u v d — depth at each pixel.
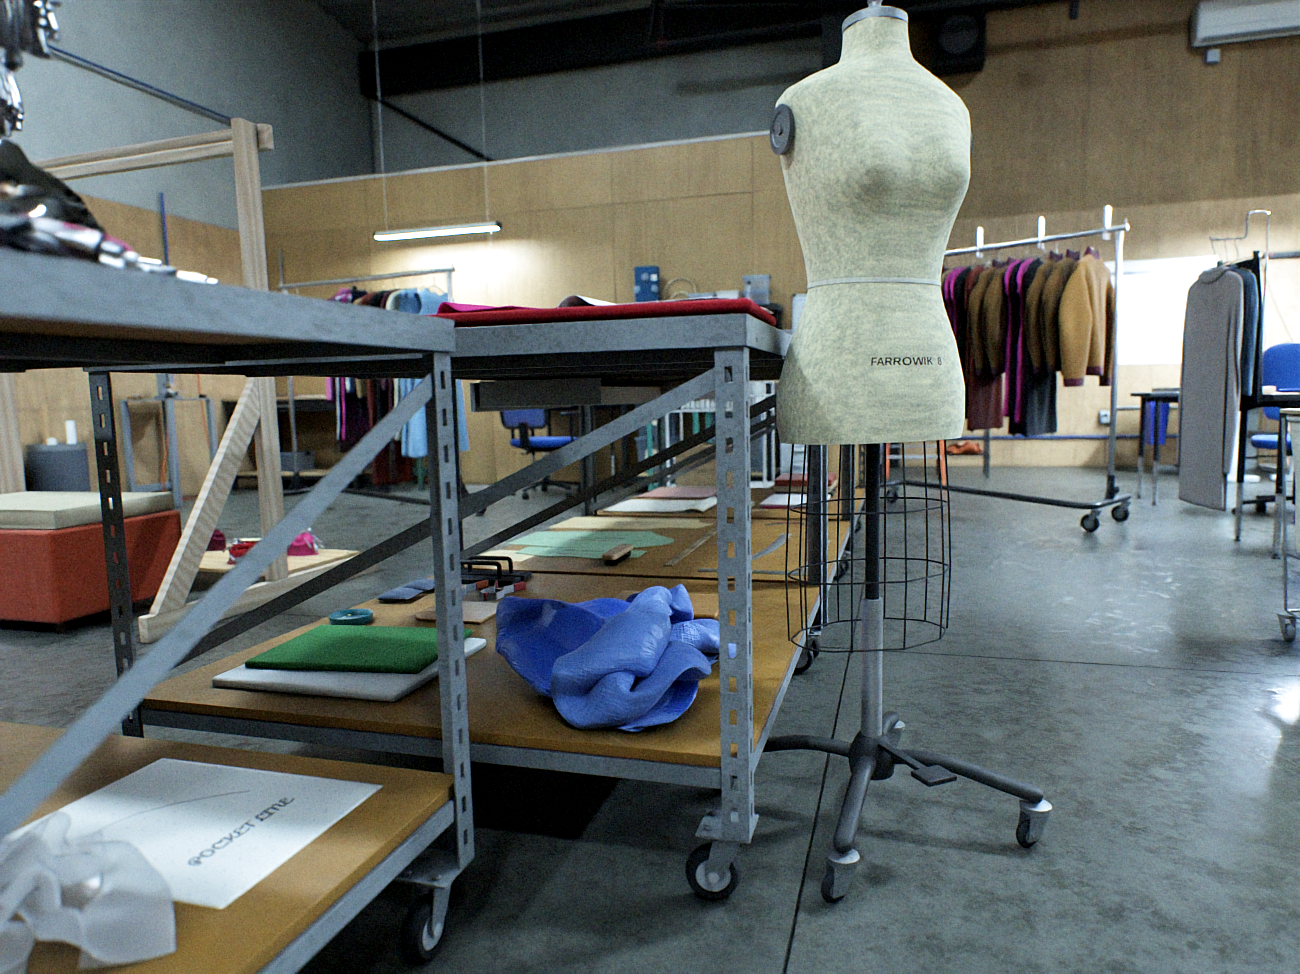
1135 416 8.021
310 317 0.887
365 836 1.066
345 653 1.730
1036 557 3.935
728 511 3.922
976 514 5.312
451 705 1.184
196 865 1.007
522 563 2.802
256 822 1.107
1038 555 3.981
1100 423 8.112
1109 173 7.859
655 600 1.575
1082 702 2.124
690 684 1.458
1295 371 4.618
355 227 7.953
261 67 8.263
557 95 9.279
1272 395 3.673
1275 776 1.703
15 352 0.978
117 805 1.164
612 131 9.151
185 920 0.900
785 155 1.397
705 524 3.538
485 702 1.527
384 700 1.538
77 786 1.226
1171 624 2.792
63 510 2.955
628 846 1.496
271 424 3.353
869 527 1.512
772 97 8.643
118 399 6.773
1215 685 2.221
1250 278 3.676
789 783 1.722
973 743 1.894
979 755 1.832
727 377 1.206
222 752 1.334
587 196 7.284
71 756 0.646
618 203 7.213
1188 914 1.267
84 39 6.481
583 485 3.868
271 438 3.354
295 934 0.895
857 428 1.389
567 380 2.774
